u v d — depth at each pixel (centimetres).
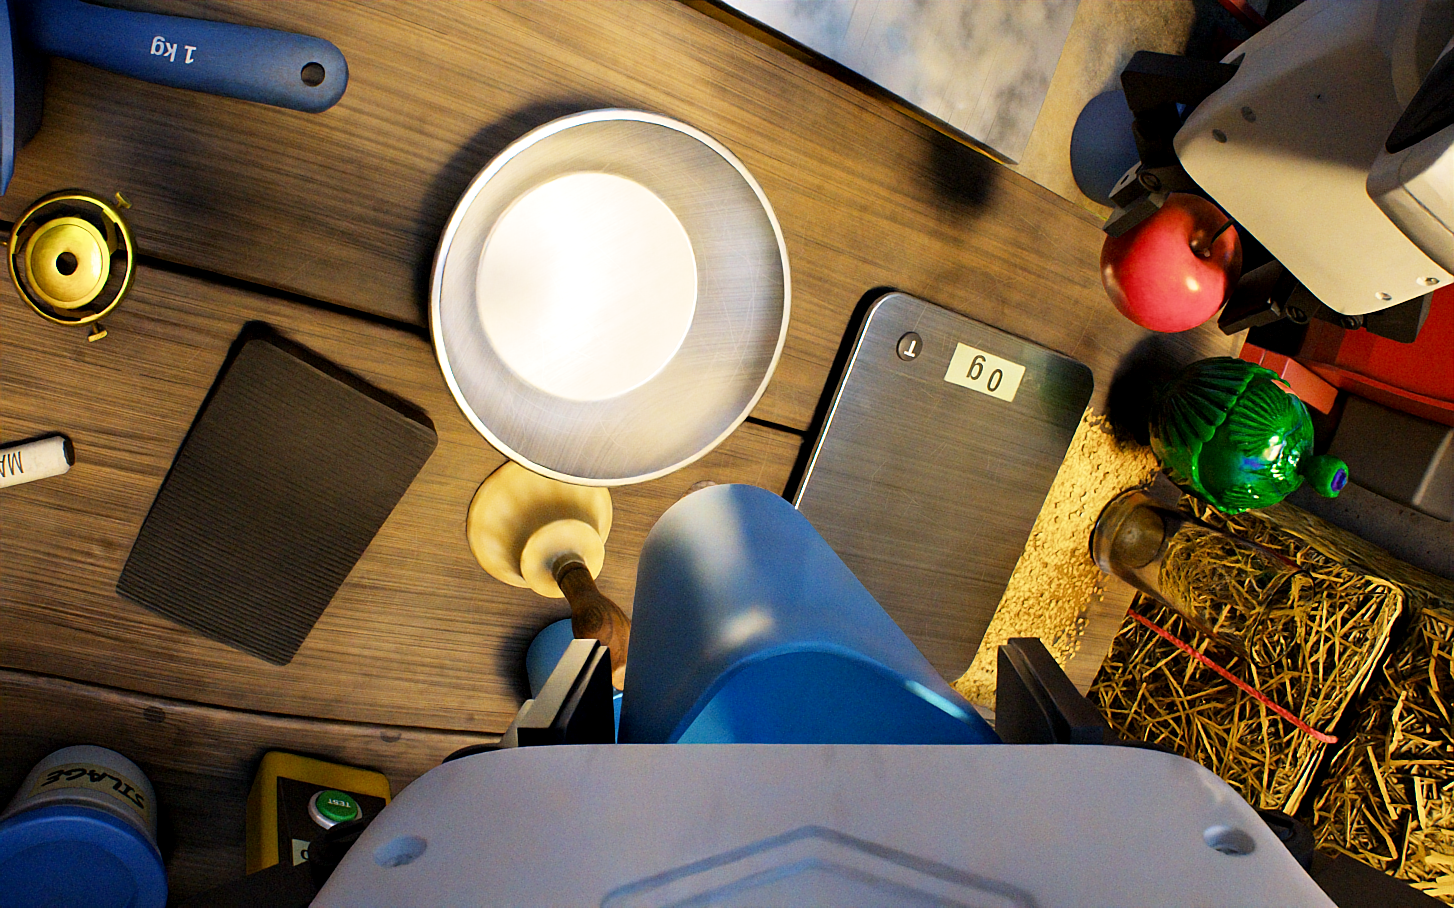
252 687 46.7
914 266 53.8
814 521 55.1
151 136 36.3
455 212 37.0
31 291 36.1
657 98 44.6
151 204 37.3
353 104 39.4
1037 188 55.4
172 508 41.2
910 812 8.8
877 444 55.0
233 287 40.2
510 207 43.2
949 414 56.4
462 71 40.7
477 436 46.9
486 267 43.8
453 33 40.0
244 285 41.0
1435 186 16.0
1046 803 8.8
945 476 58.0
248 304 40.5
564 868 8.2
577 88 42.9
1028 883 7.5
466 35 40.2
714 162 41.2
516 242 43.9
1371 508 135.8
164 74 30.2
